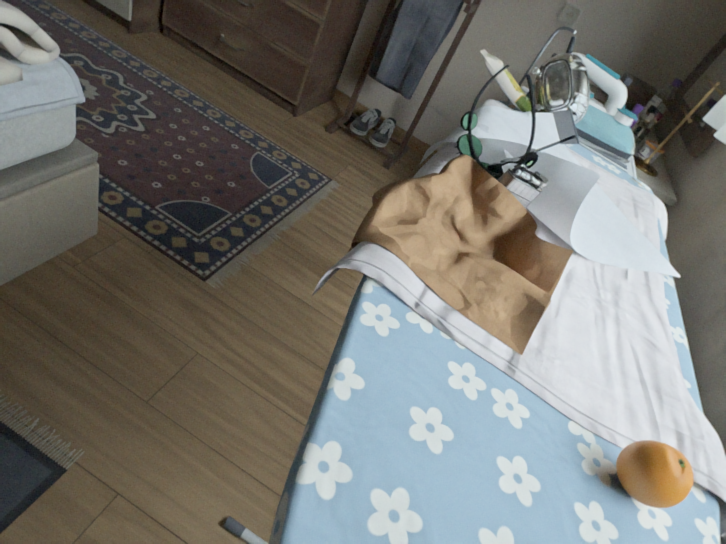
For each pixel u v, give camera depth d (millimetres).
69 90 1001
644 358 512
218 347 1344
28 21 868
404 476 306
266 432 1224
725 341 907
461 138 645
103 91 1970
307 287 1647
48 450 1006
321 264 1758
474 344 420
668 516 370
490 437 356
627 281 628
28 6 2210
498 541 300
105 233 1470
